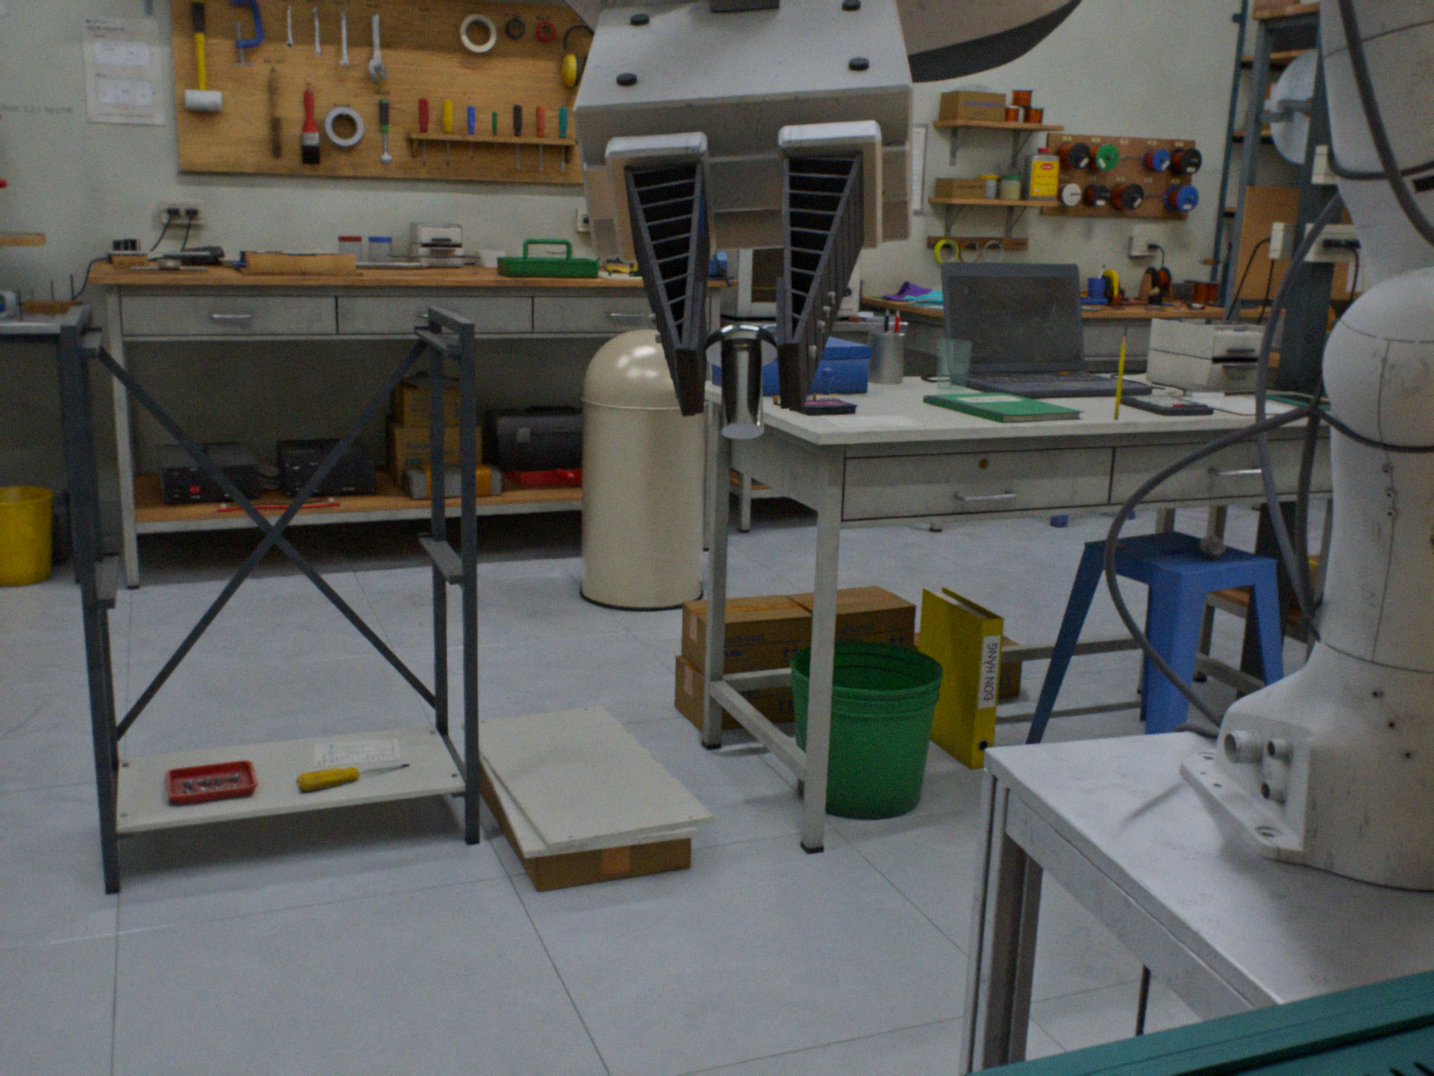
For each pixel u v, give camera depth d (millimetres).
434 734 2641
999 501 2430
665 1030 1932
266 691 3149
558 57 4575
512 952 2115
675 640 3594
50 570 3962
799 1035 1930
